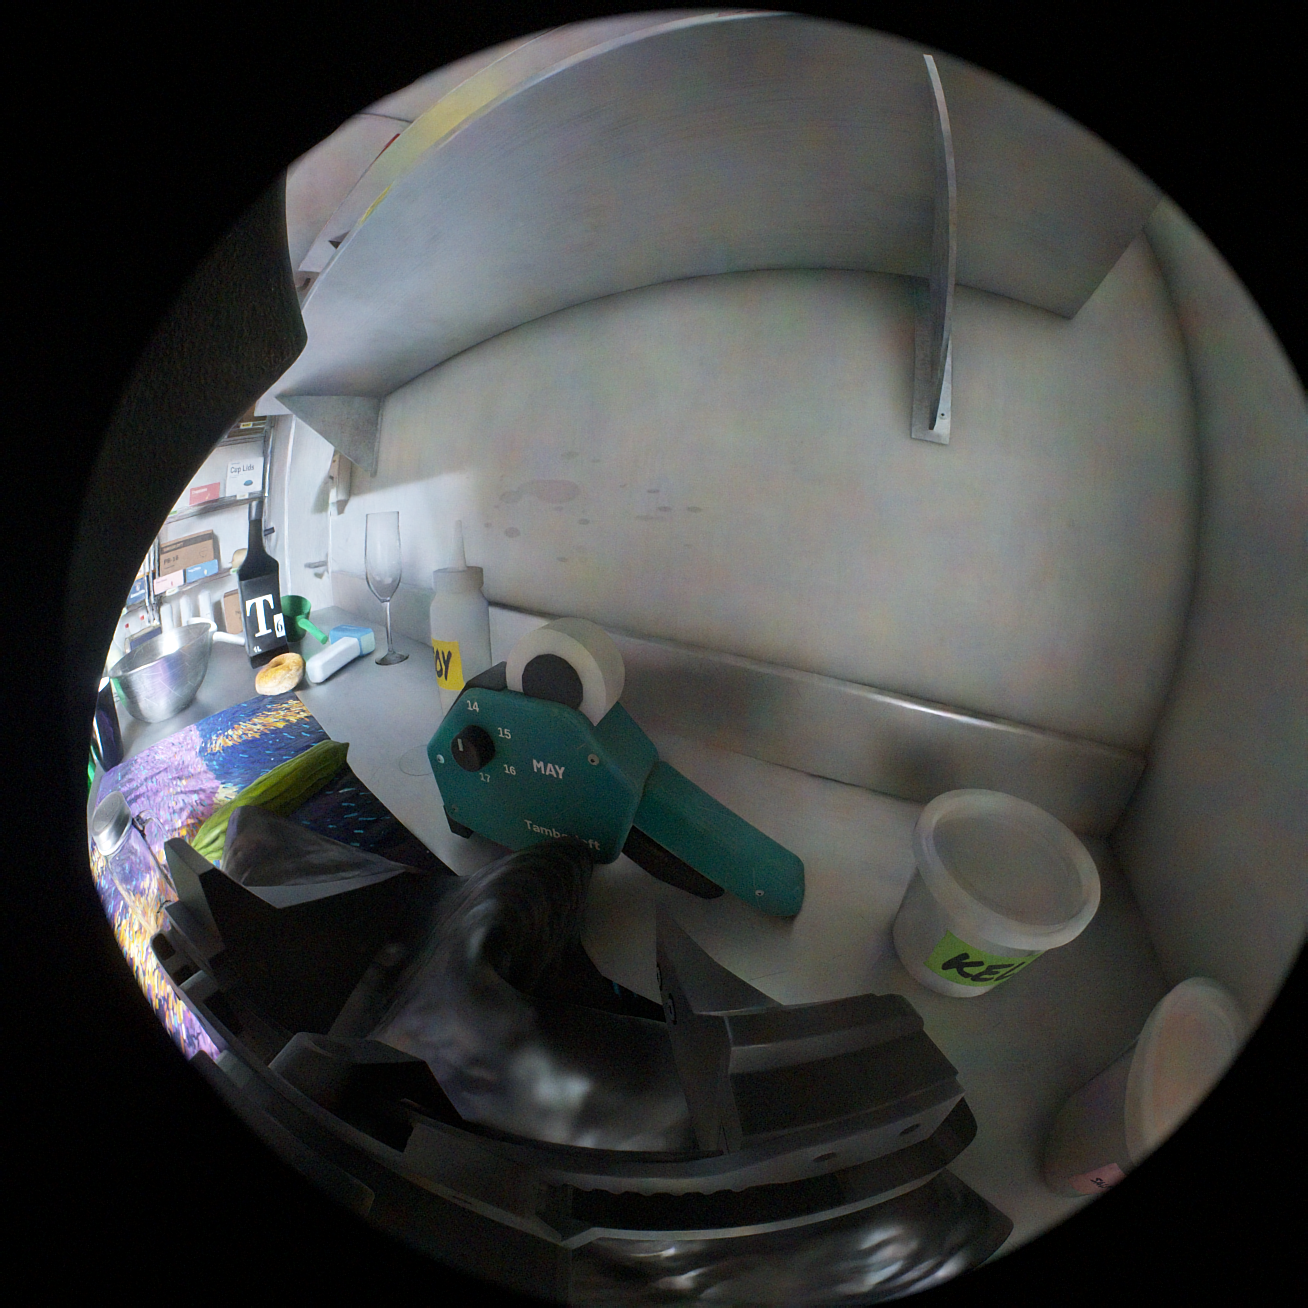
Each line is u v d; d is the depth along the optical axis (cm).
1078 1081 6.1
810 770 35.6
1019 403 22.0
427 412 46.6
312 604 96.0
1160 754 21.1
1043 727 28.5
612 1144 5.3
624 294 31.0
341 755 23.8
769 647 36.9
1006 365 21.2
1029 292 15.9
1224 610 13.4
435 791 26.4
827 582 33.2
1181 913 11.1
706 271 26.7
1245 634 10.6
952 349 22.8
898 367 25.2
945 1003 14.3
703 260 24.8
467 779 19.8
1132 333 12.8
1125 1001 9.2
